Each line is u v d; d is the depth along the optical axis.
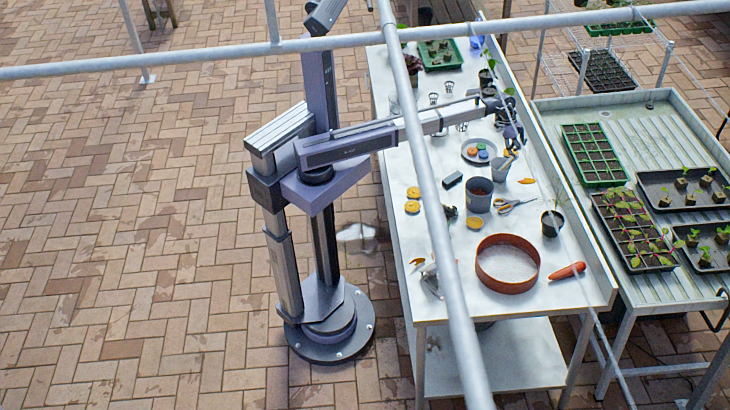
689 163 2.878
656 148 2.981
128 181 4.192
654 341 2.971
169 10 5.672
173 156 4.354
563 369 2.654
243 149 4.351
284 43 1.505
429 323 2.220
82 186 4.195
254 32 5.610
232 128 4.542
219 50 1.508
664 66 3.245
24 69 1.520
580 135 2.919
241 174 4.152
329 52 2.315
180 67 5.254
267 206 2.519
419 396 2.597
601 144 2.961
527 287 2.250
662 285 2.393
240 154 4.306
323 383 2.955
